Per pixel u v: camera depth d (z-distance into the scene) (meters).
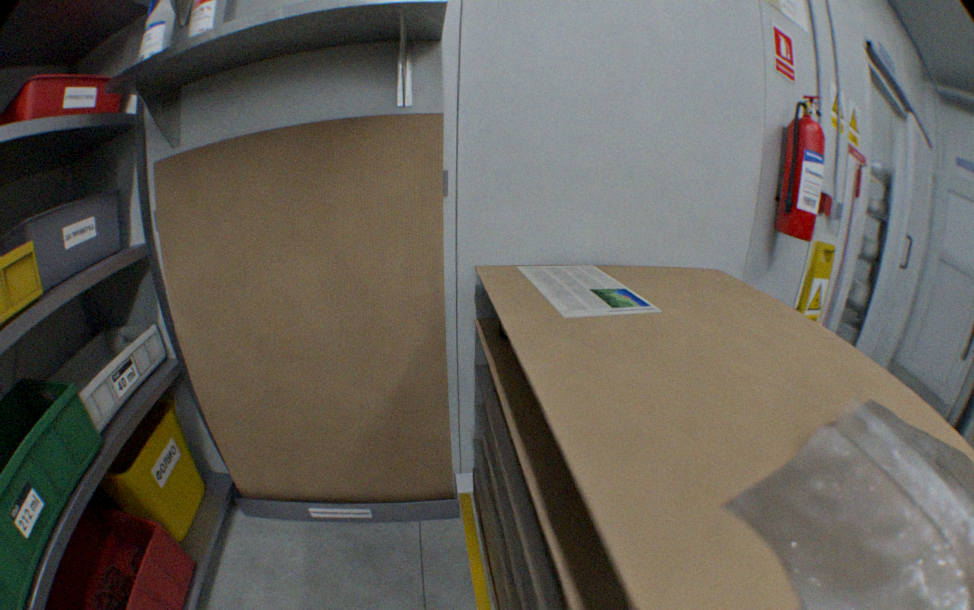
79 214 0.382
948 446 0.176
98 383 0.464
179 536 0.686
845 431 0.285
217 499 0.889
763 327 0.572
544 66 0.672
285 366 0.830
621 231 0.888
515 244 0.858
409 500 1.071
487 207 0.806
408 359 0.883
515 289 0.691
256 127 0.613
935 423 0.231
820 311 1.154
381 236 0.760
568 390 0.394
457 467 1.162
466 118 0.706
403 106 0.668
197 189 0.618
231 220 0.669
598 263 0.918
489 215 0.816
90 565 0.368
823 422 0.309
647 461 0.291
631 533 0.224
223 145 0.597
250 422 0.870
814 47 0.644
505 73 0.670
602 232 0.881
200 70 0.456
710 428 0.326
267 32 0.405
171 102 0.491
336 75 0.605
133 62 0.397
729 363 0.448
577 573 0.315
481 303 0.912
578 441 0.319
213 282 0.710
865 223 1.846
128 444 0.718
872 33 0.538
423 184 0.734
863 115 0.785
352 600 0.785
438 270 0.813
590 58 0.672
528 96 0.702
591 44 0.655
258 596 0.714
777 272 1.055
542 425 0.542
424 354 0.886
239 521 0.945
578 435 0.327
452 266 0.856
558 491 0.423
